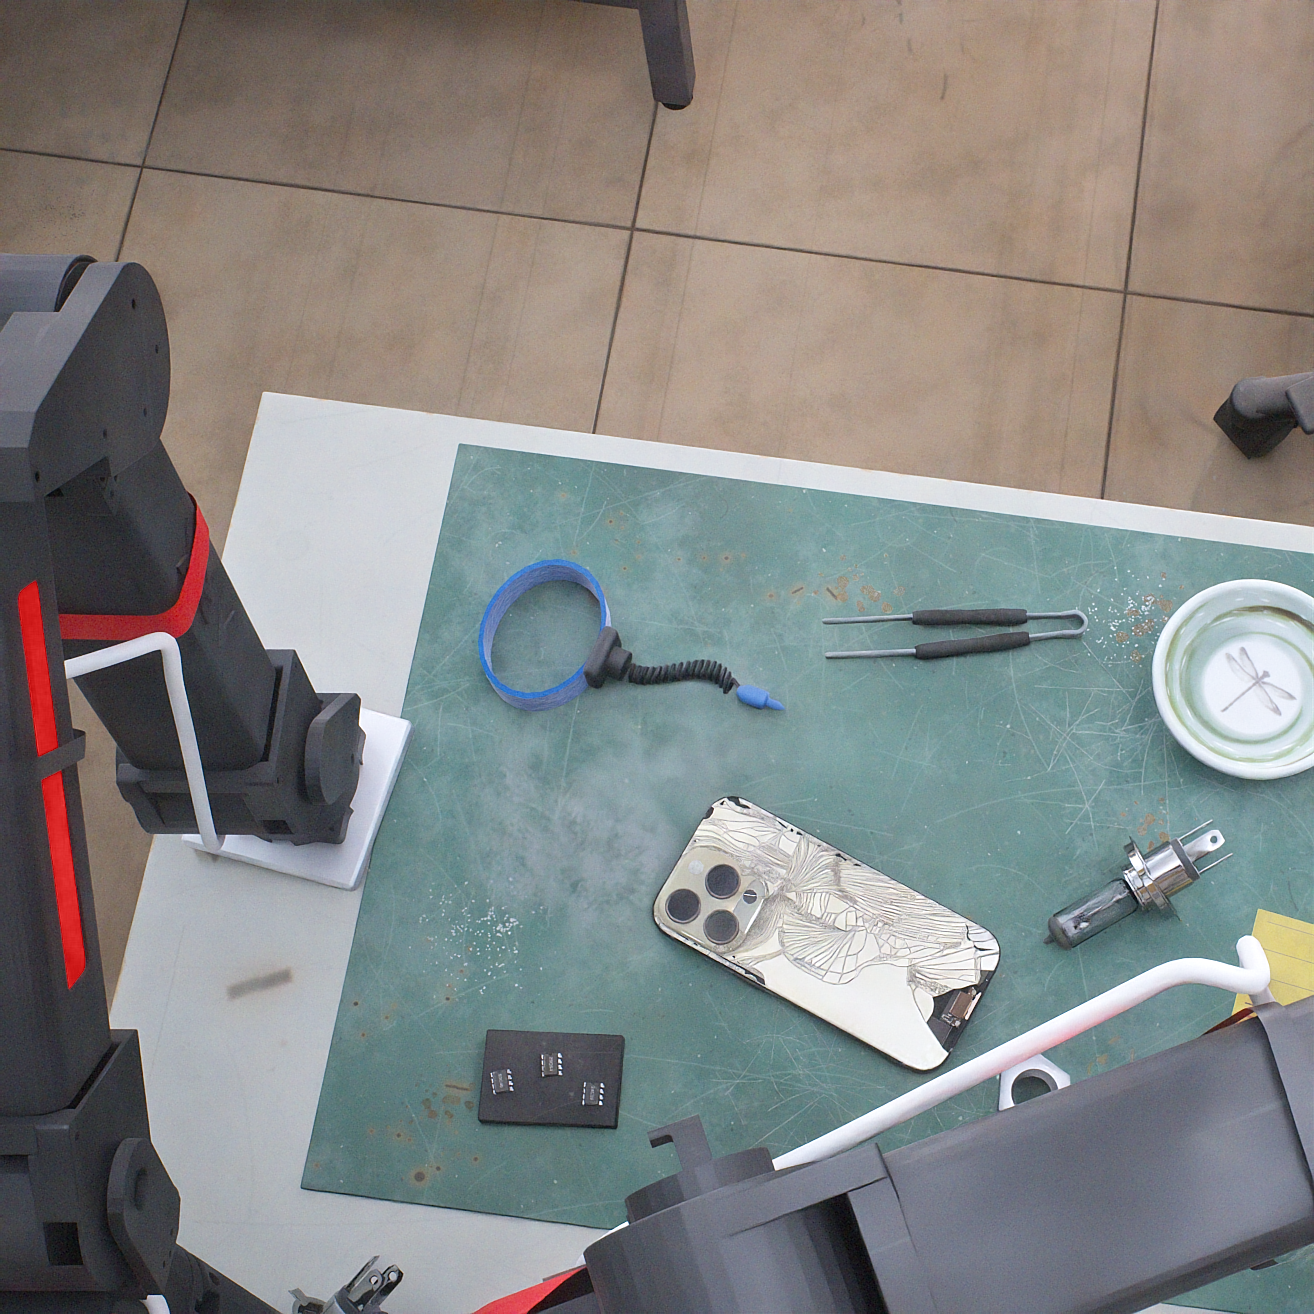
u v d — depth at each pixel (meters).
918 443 1.889
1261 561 1.022
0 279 0.605
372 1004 0.946
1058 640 1.007
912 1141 0.935
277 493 1.021
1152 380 1.914
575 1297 0.533
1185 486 1.884
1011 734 0.992
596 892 0.964
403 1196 0.921
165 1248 0.677
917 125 1.986
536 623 1.002
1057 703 0.998
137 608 0.708
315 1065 0.940
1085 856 0.976
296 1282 0.912
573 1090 0.929
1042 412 1.901
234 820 0.841
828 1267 0.470
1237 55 2.019
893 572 1.015
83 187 1.942
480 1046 0.942
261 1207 0.921
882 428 1.892
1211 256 1.953
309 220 1.938
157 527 0.695
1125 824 0.981
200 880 0.963
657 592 1.008
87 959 0.637
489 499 1.020
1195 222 1.964
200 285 1.915
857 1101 0.939
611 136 1.973
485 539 1.014
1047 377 1.912
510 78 1.989
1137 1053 0.949
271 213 1.939
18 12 1.995
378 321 1.910
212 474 1.860
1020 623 1.004
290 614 1.002
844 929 0.953
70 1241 0.644
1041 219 1.960
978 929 0.955
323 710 0.872
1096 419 1.901
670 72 1.921
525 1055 0.933
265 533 1.014
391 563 1.012
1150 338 1.927
